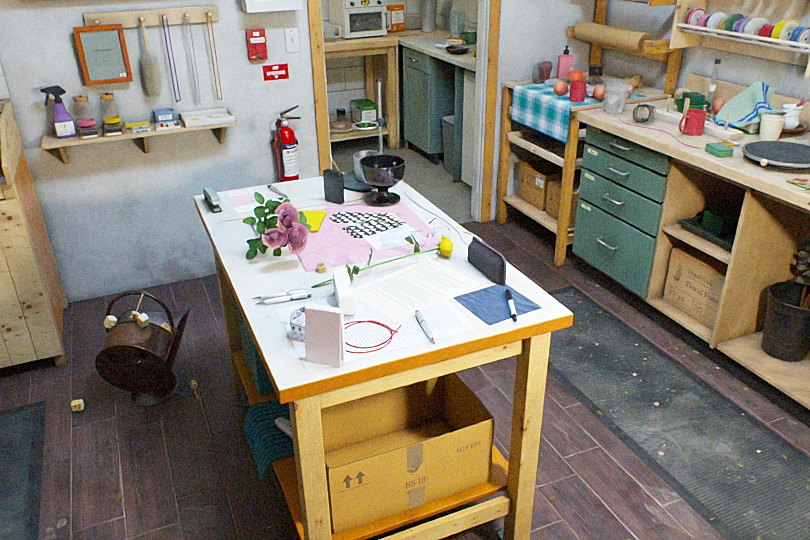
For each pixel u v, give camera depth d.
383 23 5.470
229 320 2.617
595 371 2.930
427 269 1.906
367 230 2.140
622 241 3.296
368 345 1.572
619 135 3.087
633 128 3.049
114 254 3.536
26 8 2.933
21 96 3.065
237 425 2.663
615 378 2.883
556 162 3.664
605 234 3.406
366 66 5.949
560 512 2.248
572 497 2.305
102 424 2.683
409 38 5.428
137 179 3.421
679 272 3.105
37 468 2.468
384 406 2.167
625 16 3.875
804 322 2.663
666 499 2.290
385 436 2.212
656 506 2.263
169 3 3.142
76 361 3.072
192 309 3.466
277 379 1.463
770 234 2.725
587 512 2.246
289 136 3.514
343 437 2.154
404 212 2.278
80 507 2.303
